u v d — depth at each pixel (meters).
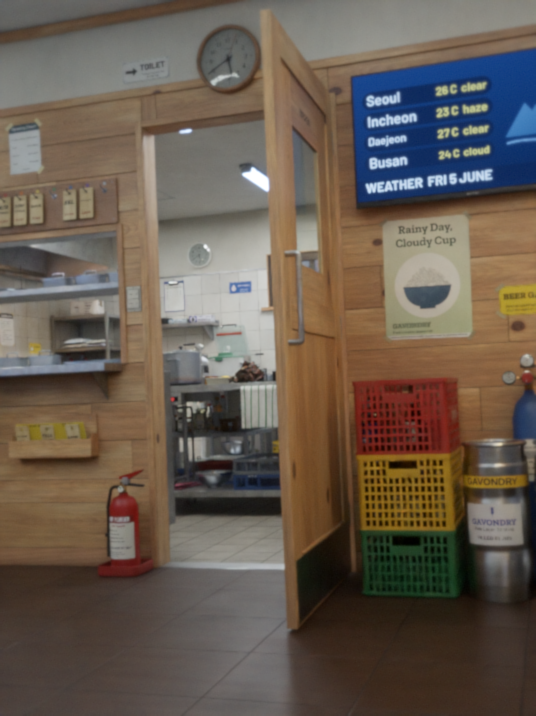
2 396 4.388
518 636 2.772
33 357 4.536
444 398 3.304
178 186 7.736
